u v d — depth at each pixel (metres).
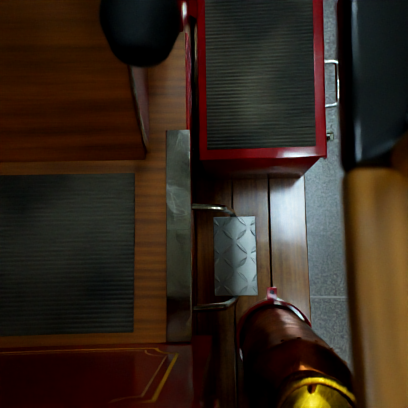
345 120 0.274
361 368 0.257
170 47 0.436
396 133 0.266
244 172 1.154
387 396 0.251
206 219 1.265
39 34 0.685
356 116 0.269
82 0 0.650
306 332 0.819
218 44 0.997
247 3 1.003
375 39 0.273
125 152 0.822
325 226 1.746
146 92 0.821
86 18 0.666
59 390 0.546
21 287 0.816
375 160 0.266
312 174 1.771
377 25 0.274
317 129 0.967
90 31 0.678
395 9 0.274
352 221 0.265
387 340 0.254
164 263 0.809
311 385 0.628
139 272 0.810
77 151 0.824
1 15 0.670
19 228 0.827
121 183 0.826
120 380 0.575
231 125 0.976
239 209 1.262
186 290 0.797
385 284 0.257
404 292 0.256
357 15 0.275
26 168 0.843
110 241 0.815
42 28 0.679
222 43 0.997
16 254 0.823
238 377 1.214
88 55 0.702
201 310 0.859
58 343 0.805
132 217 0.818
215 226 1.021
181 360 0.667
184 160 0.822
